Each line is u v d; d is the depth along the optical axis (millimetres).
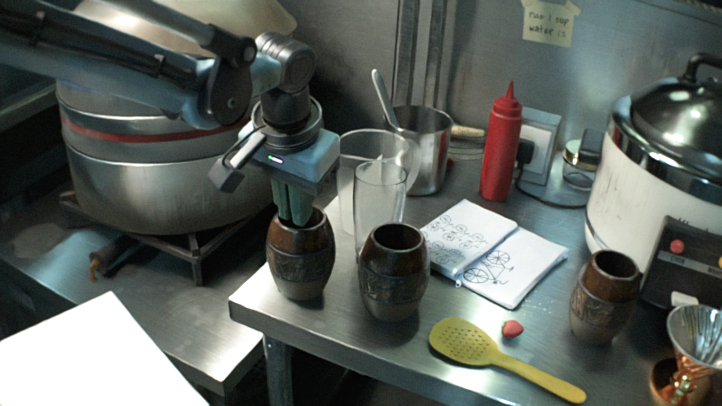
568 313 777
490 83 1221
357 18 1284
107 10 898
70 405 573
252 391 1348
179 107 446
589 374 681
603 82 1105
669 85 738
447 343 715
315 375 1512
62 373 609
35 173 1398
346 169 1469
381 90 972
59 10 332
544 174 1061
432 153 974
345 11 1288
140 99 416
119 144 941
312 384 1486
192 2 912
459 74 1243
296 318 751
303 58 525
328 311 765
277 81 519
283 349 829
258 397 1371
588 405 638
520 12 1117
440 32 1153
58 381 599
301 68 530
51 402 572
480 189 1025
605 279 669
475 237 899
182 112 452
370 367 715
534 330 748
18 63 322
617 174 756
